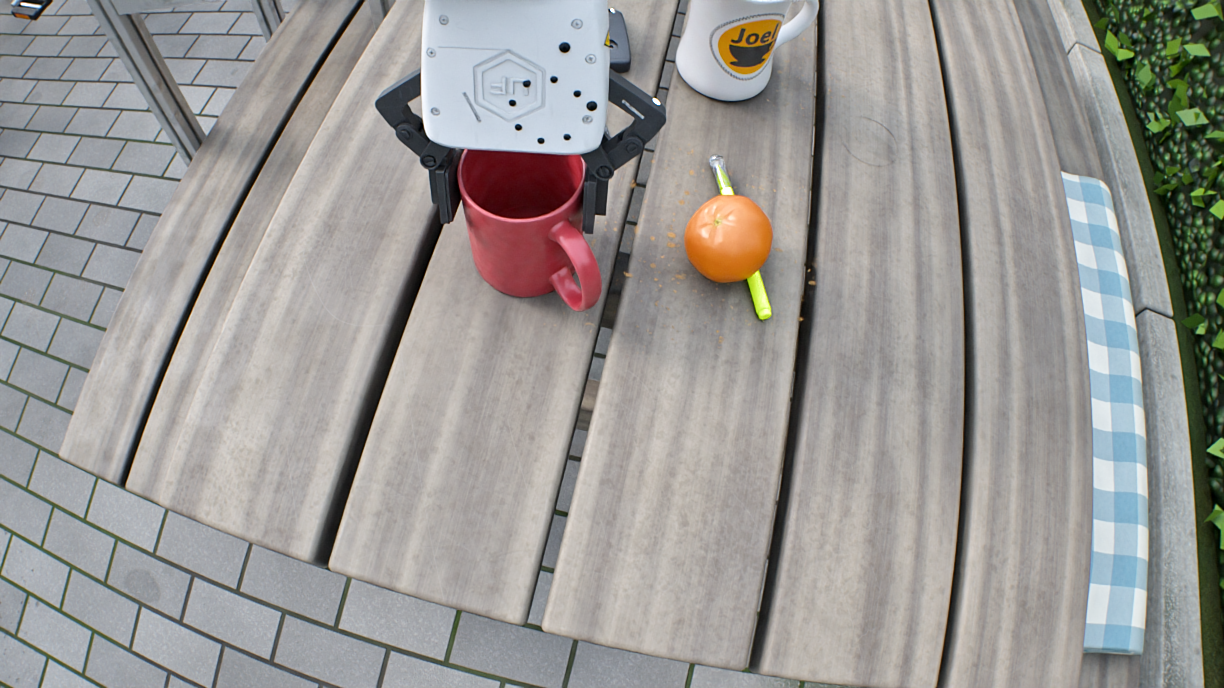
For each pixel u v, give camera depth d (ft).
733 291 1.647
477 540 1.400
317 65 3.218
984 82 2.027
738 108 1.880
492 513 1.424
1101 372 2.601
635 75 1.912
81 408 2.449
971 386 1.608
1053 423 1.546
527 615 1.379
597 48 1.064
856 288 1.667
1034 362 1.612
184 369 2.544
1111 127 4.919
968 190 1.825
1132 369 2.563
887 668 1.313
